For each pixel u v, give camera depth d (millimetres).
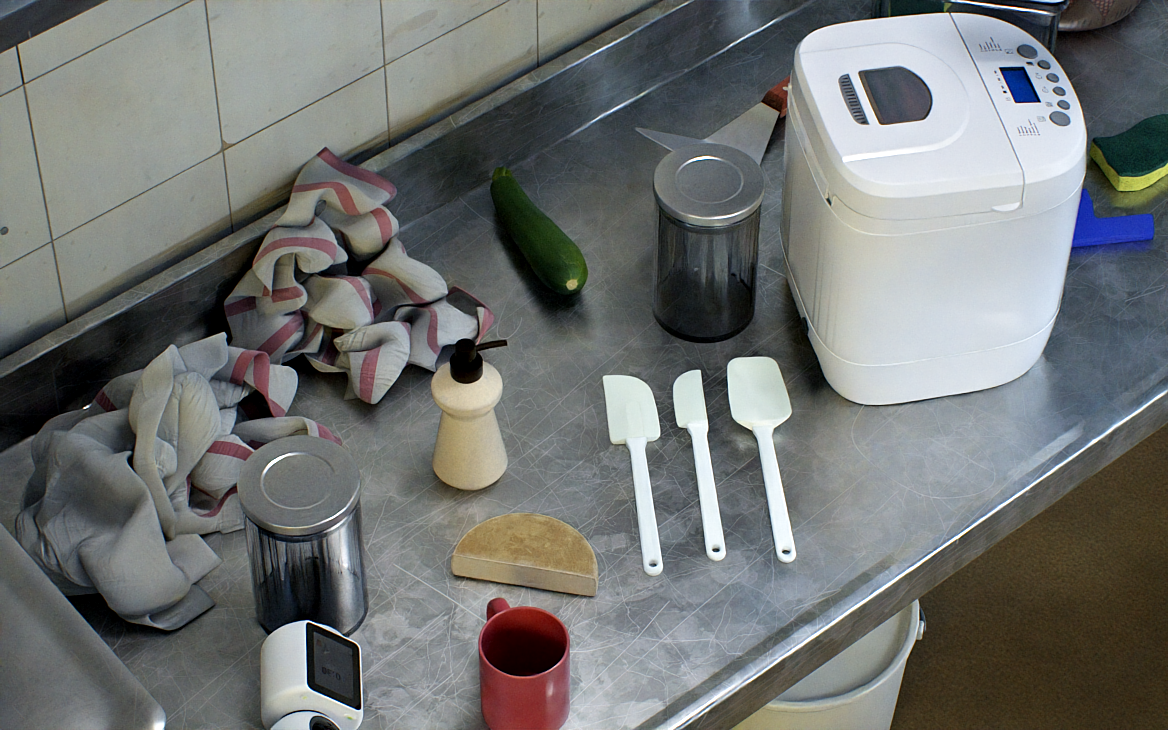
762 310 2955
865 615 2707
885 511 2771
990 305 2779
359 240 2924
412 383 2884
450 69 2998
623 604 2692
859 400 2858
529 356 2910
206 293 2884
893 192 2645
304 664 2529
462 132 3007
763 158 3112
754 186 2819
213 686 2625
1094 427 2837
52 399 2821
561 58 3071
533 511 2770
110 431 2722
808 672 2697
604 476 2801
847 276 2733
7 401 2778
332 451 2581
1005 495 2776
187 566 2717
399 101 2974
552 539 2710
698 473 2792
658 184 2821
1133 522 3937
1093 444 2828
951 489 2791
